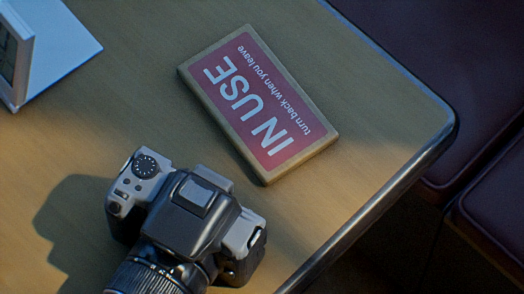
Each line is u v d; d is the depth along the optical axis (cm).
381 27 154.5
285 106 117.7
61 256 112.9
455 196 152.6
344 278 188.7
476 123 150.4
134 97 119.2
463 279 160.5
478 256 152.6
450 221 149.9
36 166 116.3
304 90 119.7
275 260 113.0
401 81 120.2
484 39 154.8
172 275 105.4
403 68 120.8
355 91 119.7
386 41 153.8
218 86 118.5
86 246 113.3
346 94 119.5
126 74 120.1
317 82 120.0
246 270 109.1
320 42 121.7
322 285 188.3
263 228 107.1
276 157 115.7
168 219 104.7
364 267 189.4
